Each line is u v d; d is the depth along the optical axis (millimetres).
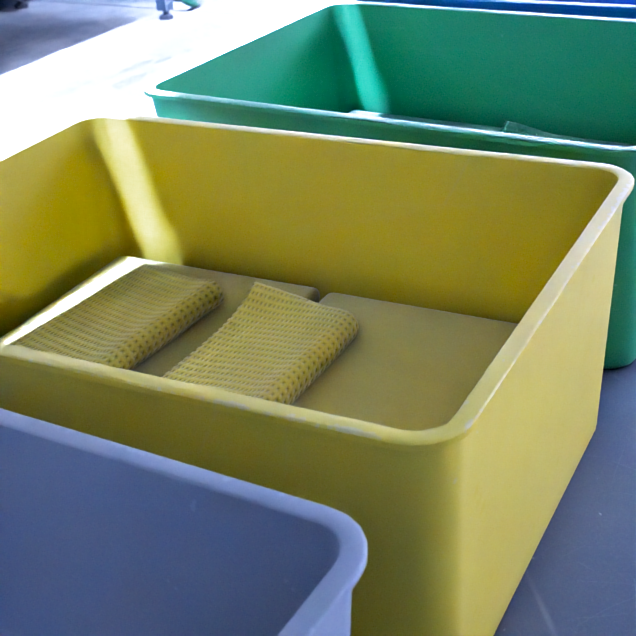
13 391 535
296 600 414
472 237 724
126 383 489
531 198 697
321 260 782
